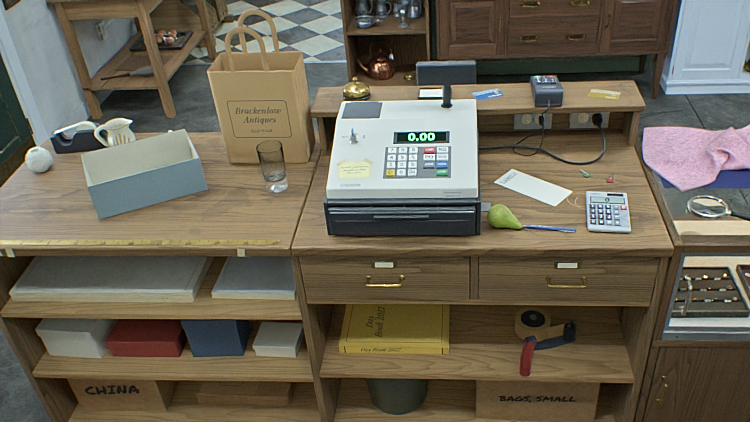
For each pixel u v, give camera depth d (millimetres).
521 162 2067
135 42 4903
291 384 2424
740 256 1735
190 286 2037
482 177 2012
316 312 2061
